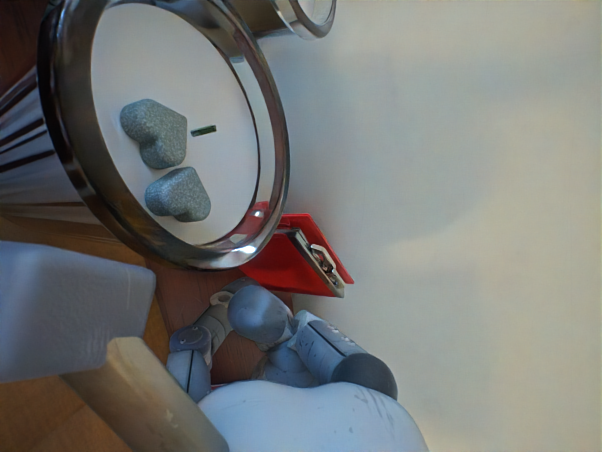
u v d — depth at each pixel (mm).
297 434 73
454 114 261
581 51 220
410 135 279
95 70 80
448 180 276
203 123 111
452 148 268
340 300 355
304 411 78
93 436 161
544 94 234
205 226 109
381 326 341
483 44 241
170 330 207
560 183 244
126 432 60
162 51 98
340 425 76
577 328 265
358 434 74
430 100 265
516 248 268
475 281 288
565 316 266
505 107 245
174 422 60
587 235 245
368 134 294
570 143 235
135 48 90
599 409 274
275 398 80
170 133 88
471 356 308
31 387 138
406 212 298
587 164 234
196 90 109
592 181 235
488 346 299
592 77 221
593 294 254
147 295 62
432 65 258
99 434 163
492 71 243
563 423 289
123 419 59
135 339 59
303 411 78
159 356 194
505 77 241
